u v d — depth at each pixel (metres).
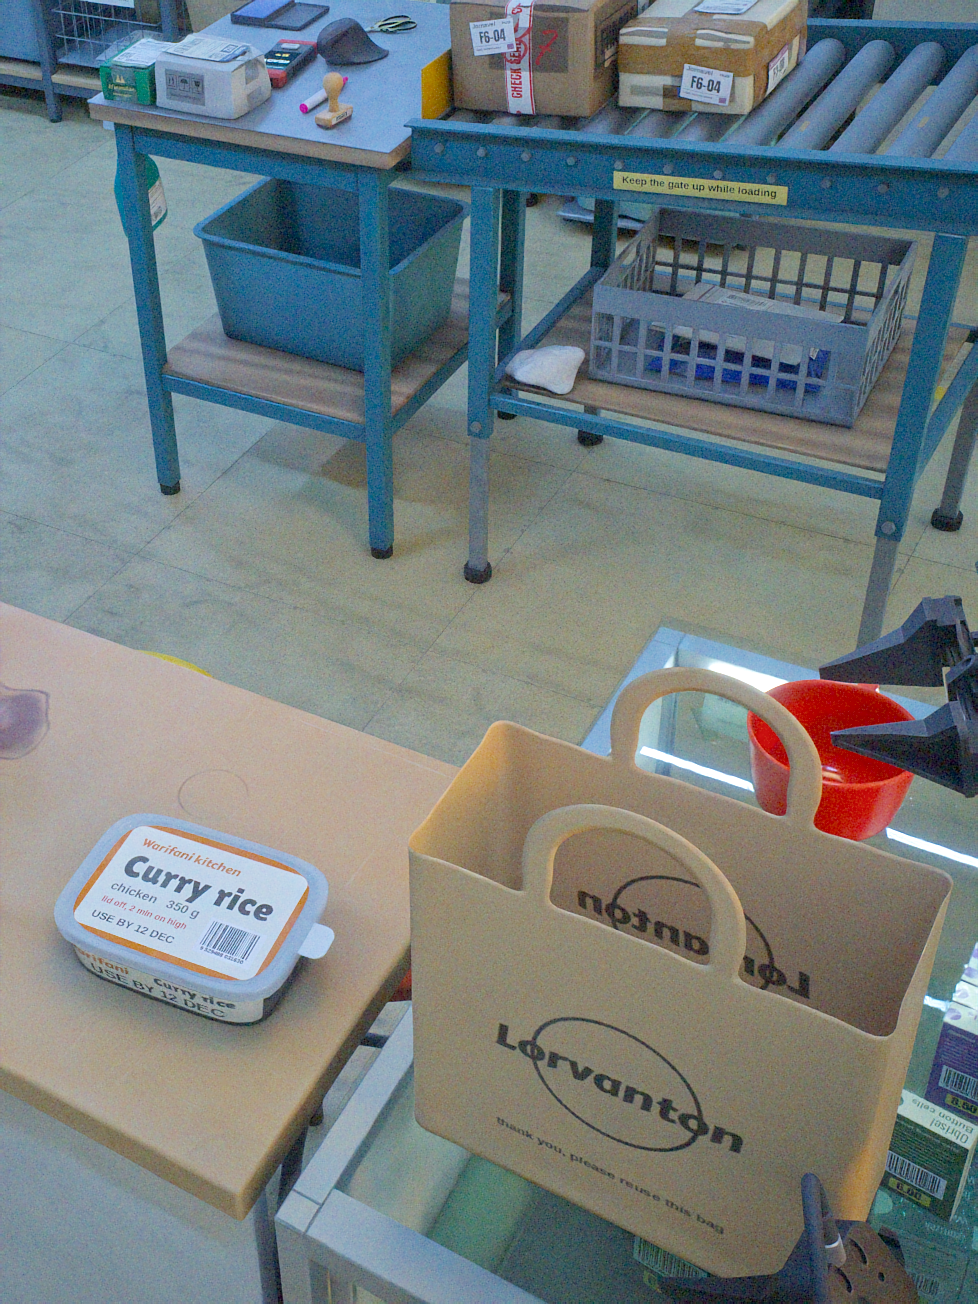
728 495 3.076
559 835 0.835
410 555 3.015
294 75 2.788
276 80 2.738
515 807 1.017
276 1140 1.058
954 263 2.178
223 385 3.007
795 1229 0.902
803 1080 0.835
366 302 2.709
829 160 2.194
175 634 2.891
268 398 2.962
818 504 3.030
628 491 3.114
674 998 0.854
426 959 0.952
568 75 2.441
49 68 4.727
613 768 0.952
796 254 3.788
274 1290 1.131
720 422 2.565
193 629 2.898
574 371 2.671
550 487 3.147
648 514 3.051
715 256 3.818
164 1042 1.121
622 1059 0.904
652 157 2.351
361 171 2.576
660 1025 0.872
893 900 0.892
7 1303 1.385
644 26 2.408
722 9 2.409
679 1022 0.862
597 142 2.357
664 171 2.345
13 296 3.977
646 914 1.004
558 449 3.247
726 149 2.269
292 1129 1.076
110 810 1.300
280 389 2.970
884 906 0.898
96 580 3.038
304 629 2.871
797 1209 0.892
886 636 1.155
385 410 2.827
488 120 2.589
